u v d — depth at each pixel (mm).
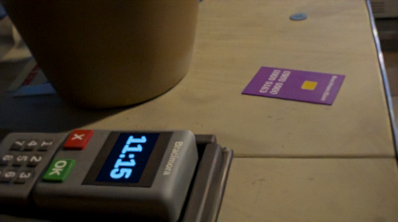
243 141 426
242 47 574
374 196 347
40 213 349
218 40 598
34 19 432
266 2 678
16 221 340
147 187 324
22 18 441
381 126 413
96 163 352
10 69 619
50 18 424
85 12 416
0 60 649
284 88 484
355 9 621
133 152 356
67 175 345
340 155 392
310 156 397
